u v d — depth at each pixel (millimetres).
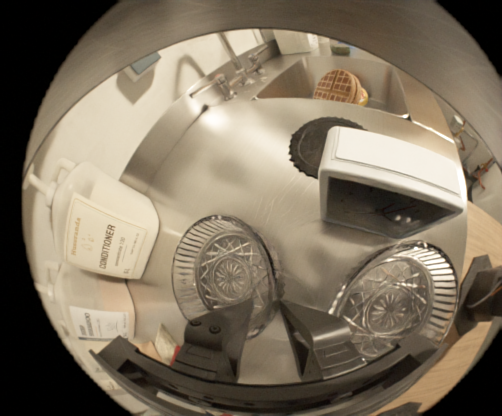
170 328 131
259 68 350
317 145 174
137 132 227
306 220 144
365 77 339
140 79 160
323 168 62
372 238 117
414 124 142
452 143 107
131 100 171
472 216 133
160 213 229
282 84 352
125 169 220
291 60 374
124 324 118
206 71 303
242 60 363
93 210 90
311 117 201
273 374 82
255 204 169
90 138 113
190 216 196
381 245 111
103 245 108
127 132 202
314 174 158
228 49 235
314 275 121
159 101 240
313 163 166
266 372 85
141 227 173
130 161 227
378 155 54
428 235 94
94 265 89
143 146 246
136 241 165
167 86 235
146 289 173
